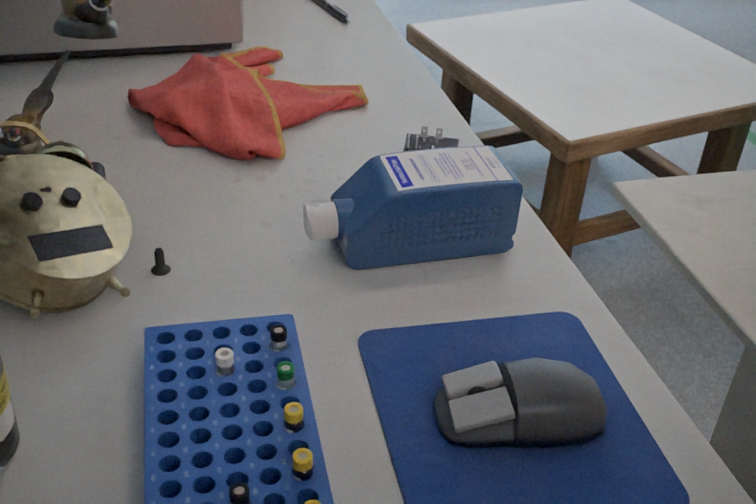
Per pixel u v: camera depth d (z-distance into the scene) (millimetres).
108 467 533
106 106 926
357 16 1176
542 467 545
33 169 649
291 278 696
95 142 861
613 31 2486
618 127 1992
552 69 2245
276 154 839
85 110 916
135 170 821
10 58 991
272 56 1033
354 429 568
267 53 1033
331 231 700
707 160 2367
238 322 614
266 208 778
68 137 867
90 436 553
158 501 486
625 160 2785
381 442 560
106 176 810
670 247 807
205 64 943
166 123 877
